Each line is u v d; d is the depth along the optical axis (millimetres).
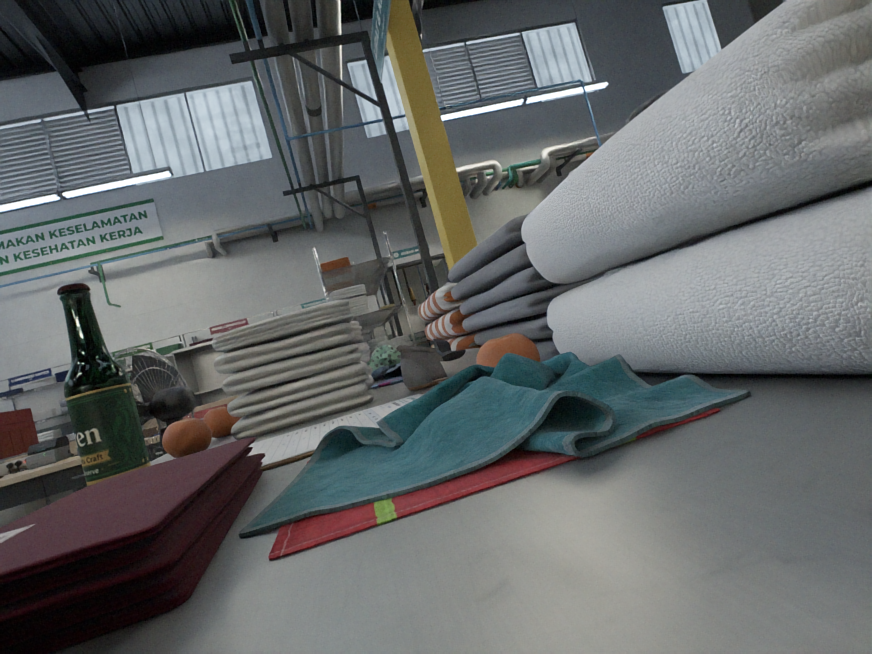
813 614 98
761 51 210
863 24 186
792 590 106
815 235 217
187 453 713
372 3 7956
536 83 8513
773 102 206
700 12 9229
